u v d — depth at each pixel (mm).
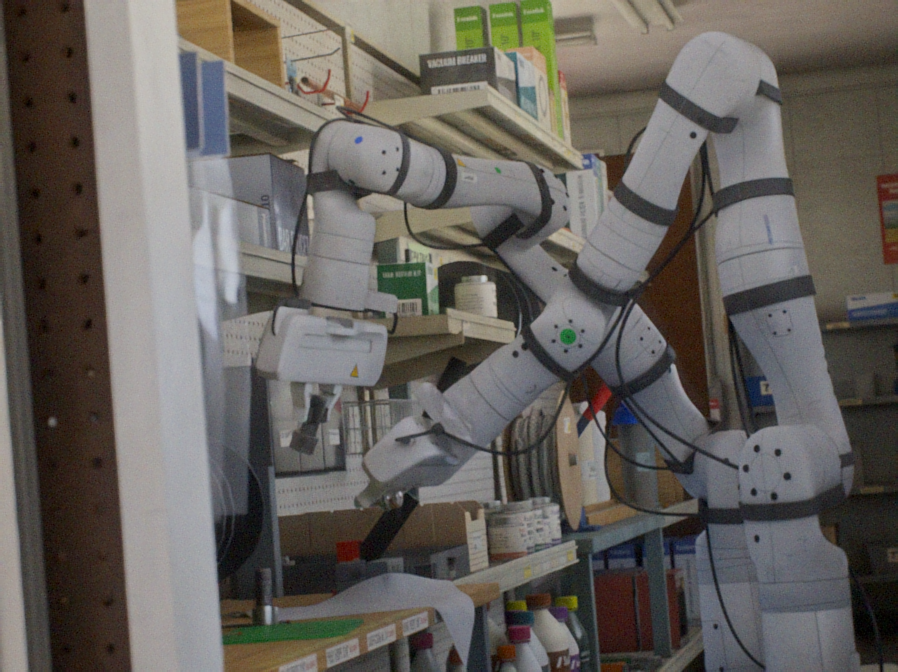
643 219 2452
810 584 2338
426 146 2667
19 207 1284
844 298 10823
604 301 2500
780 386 2422
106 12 1273
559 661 4058
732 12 9194
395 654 4506
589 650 4443
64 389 1275
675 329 6865
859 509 10776
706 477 2874
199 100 1373
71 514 1271
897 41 10213
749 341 2416
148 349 1261
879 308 10492
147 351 1261
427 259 4409
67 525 1272
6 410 1238
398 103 4552
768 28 9626
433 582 3001
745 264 2388
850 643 2355
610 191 6351
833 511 10801
